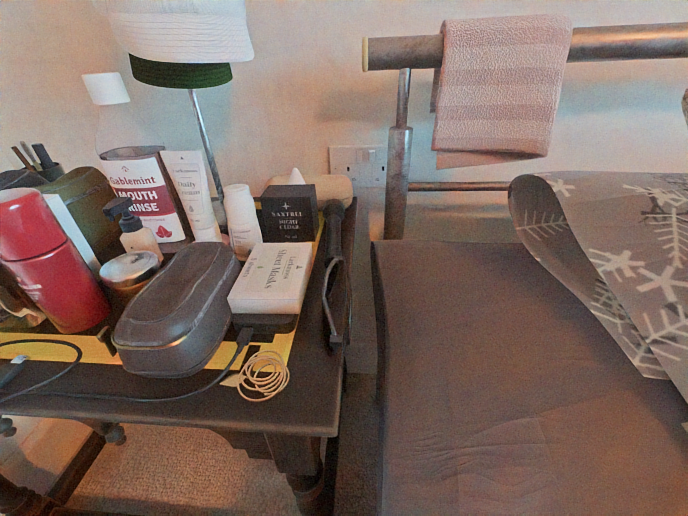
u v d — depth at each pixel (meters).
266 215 0.458
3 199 0.268
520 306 0.323
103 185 0.490
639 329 0.256
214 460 0.792
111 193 0.505
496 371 0.279
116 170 0.392
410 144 0.472
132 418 0.259
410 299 0.401
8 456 0.685
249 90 0.556
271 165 0.633
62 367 0.303
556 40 0.371
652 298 0.263
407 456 0.261
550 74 0.386
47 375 0.296
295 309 0.323
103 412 0.263
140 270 0.350
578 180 0.352
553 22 0.369
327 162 0.620
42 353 0.317
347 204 0.551
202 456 0.801
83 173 0.463
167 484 0.752
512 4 0.459
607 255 0.299
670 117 0.526
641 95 0.511
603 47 0.380
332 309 0.356
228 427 0.252
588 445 0.224
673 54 0.383
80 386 0.285
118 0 0.321
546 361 0.273
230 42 0.338
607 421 0.230
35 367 0.305
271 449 0.328
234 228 0.412
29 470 0.712
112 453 0.816
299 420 0.251
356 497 0.715
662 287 0.264
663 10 0.450
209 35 0.327
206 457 0.798
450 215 0.664
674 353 0.237
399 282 0.435
